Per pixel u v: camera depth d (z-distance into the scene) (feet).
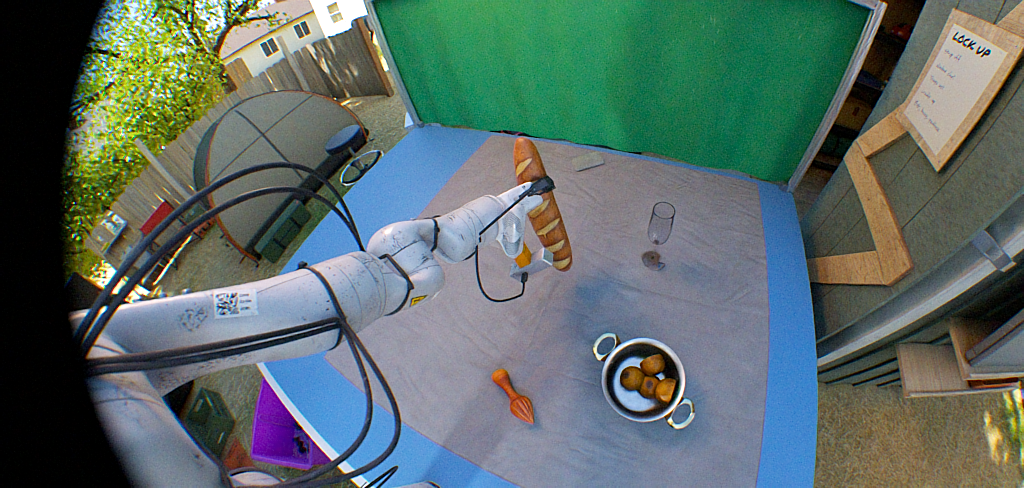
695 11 2.185
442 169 3.547
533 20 2.659
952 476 1.847
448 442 1.560
